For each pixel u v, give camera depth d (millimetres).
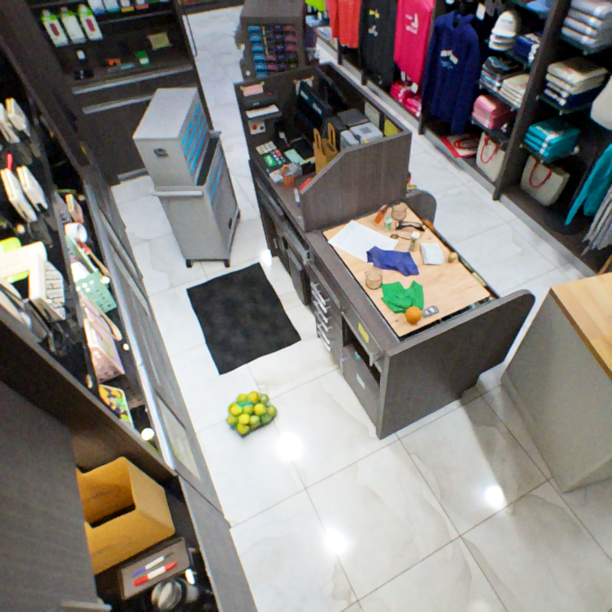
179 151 2654
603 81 3052
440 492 2448
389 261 2144
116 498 1472
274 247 3438
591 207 3041
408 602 2141
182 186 2848
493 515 2378
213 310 3192
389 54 4446
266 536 2311
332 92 2514
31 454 897
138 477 1357
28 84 2201
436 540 2304
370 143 2079
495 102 3640
